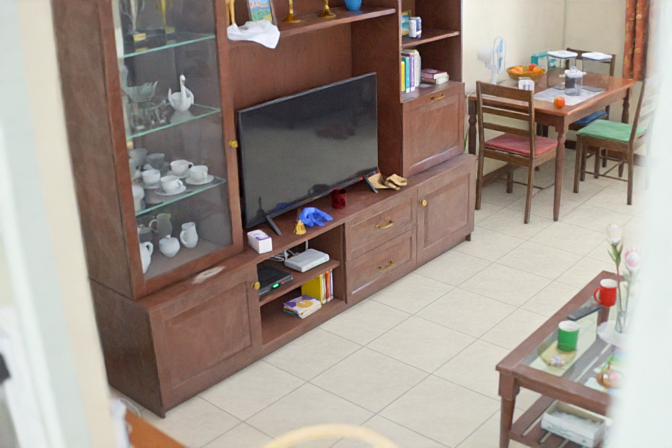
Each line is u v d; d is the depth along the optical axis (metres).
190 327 3.475
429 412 3.490
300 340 4.092
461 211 4.928
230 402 3.608
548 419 3.097
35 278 1.356
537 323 4.153
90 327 1.467
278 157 3.894
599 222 5.333
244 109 3.669
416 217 4.573
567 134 6.785
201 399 3.633
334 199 4.169
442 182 4.692
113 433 1.563
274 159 3.877
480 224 5.371
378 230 4.333
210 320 3.556
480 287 4.550
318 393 3.657
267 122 3.785
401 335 4.104
